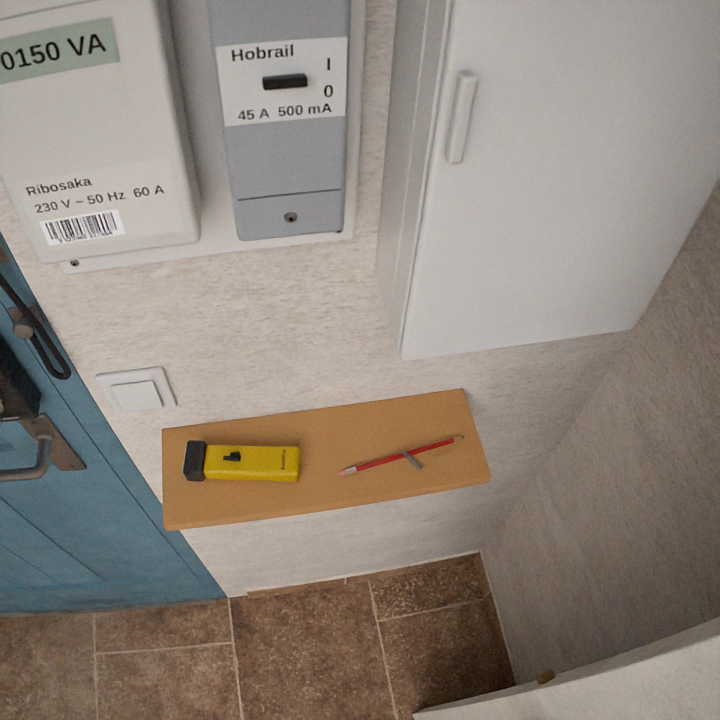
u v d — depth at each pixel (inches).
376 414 30.45
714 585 24.35
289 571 55.31
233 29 10.58
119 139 12.25
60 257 14.62
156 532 41.60
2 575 47.36
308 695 54.53
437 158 13.52
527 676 50.37
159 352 24.53
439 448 29.32
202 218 17.05
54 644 55.74
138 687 53.85
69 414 27.20
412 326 18.75
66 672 53.99
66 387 25.28
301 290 23.07
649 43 11.49
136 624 58.08
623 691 14.37
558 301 19.08
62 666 54.34
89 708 51.88
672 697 12.13
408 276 17.46
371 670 56.34
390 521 47.77
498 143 13.40
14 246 18.33
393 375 29.33
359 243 21.56
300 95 12.10
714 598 24.31
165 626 58.21
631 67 12.00
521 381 32.35
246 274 21.79
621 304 19.94
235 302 22.92
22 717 50.28
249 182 13.78
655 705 12.93
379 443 29.42
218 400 28.34
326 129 12.96
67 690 52.79
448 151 13.05
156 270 20.71
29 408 23.87
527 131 13.22
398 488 27.94
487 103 12.42
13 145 11.65
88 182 12.96
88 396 26.15
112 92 11.28
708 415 24.64
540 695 20.35
